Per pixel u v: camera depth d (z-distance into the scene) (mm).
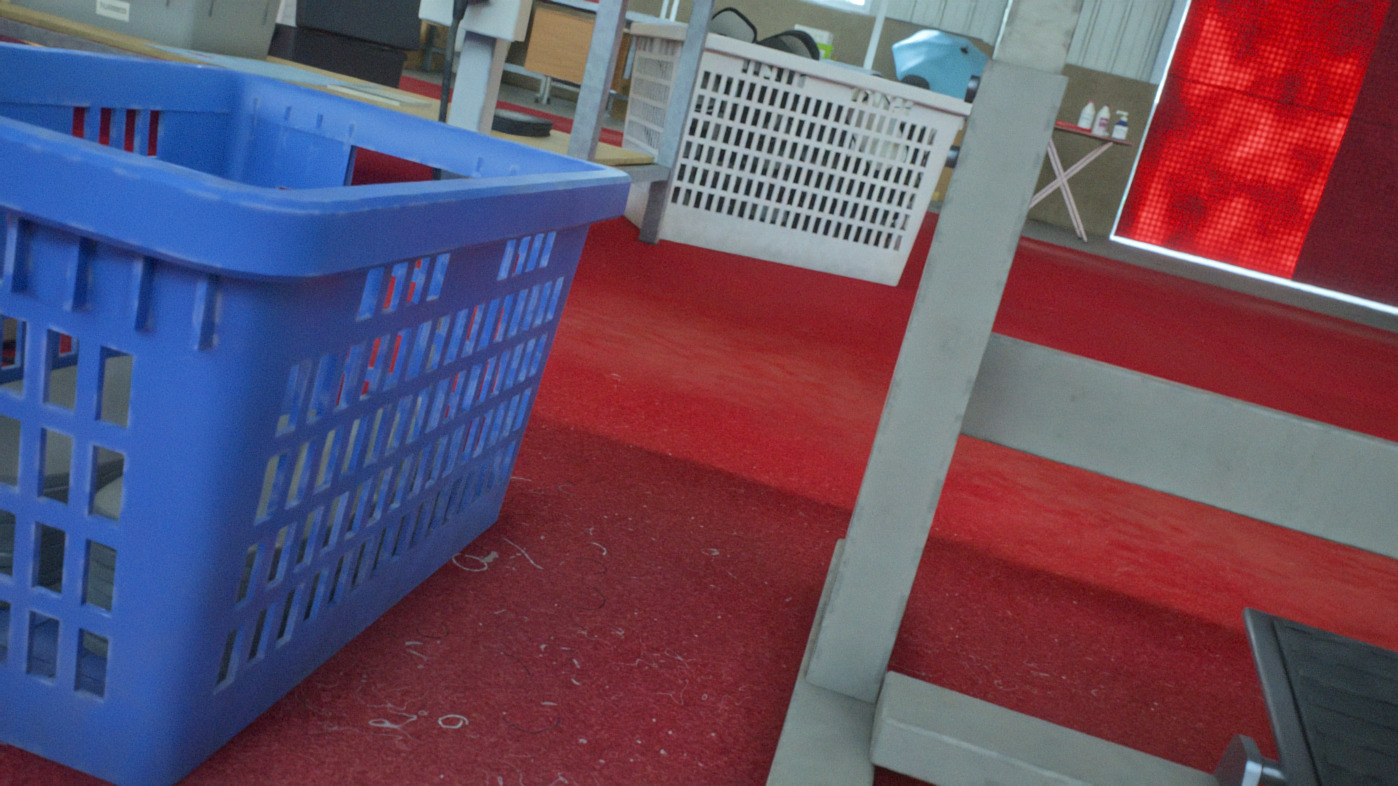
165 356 481
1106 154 8828
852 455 1387
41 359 495
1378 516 722
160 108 867
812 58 2905
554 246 834
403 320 621
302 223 452
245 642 574
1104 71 8858
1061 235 7715
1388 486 717
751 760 695
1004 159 626
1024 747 628
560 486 1056
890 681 666
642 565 931
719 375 1614
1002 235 633
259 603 573
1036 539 1244
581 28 7736
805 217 3053
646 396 1419
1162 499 1542
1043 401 752
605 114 8760
